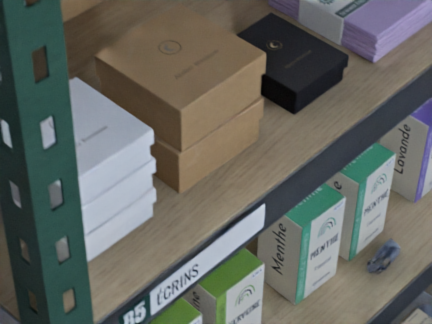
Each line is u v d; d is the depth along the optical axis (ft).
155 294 2.709
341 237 4.145
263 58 2.833
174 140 2.768
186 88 2.725
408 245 4.259
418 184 4.346
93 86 3.187
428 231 4.312
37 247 2.244
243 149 2.997
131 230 2.780
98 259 2.714
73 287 2.413
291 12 3.412
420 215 4.374
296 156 2.984
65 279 2.367
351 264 4.187
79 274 2.398
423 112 4.193
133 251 2.734
